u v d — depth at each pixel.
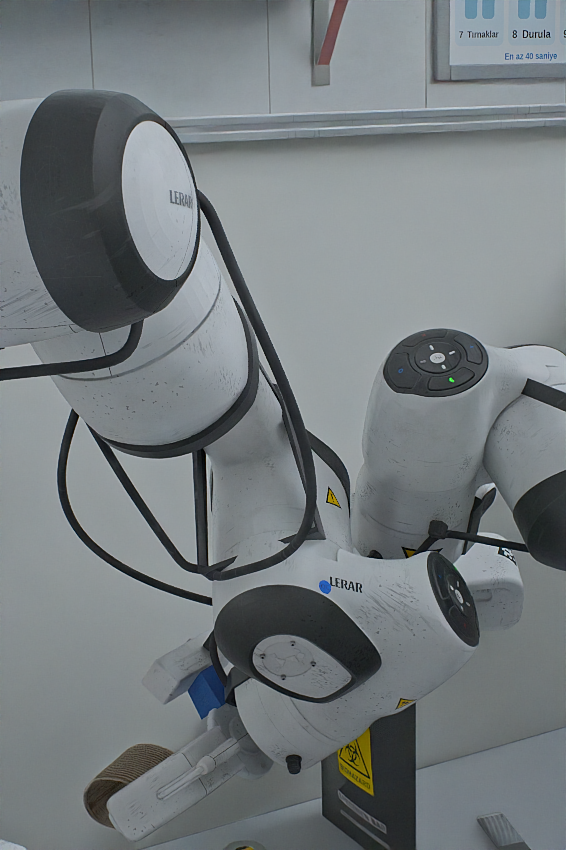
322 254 1.268
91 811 1.109
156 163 0.605
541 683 1.491
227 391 0.796
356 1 1.984
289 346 1.270
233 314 0.795
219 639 0.936
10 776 1.220
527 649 1.472
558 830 1.311
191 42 1.884
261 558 0.928
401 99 2.046
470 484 1.046
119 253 0.592
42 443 1.176
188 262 0.639
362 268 1.291
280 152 1.229
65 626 1.218
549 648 1.487
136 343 0.696
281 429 0.970
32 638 1.205
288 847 1.293
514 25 2.103
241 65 1.923
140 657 1.258
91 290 0.599
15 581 1.188
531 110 1.322
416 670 0.957
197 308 0.758
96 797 1.120
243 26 1.913
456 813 1.345
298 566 0.921
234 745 1.013
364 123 1.245
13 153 0.596
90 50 1.823
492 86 2.113
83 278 0.595
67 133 0.590
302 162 1.241
